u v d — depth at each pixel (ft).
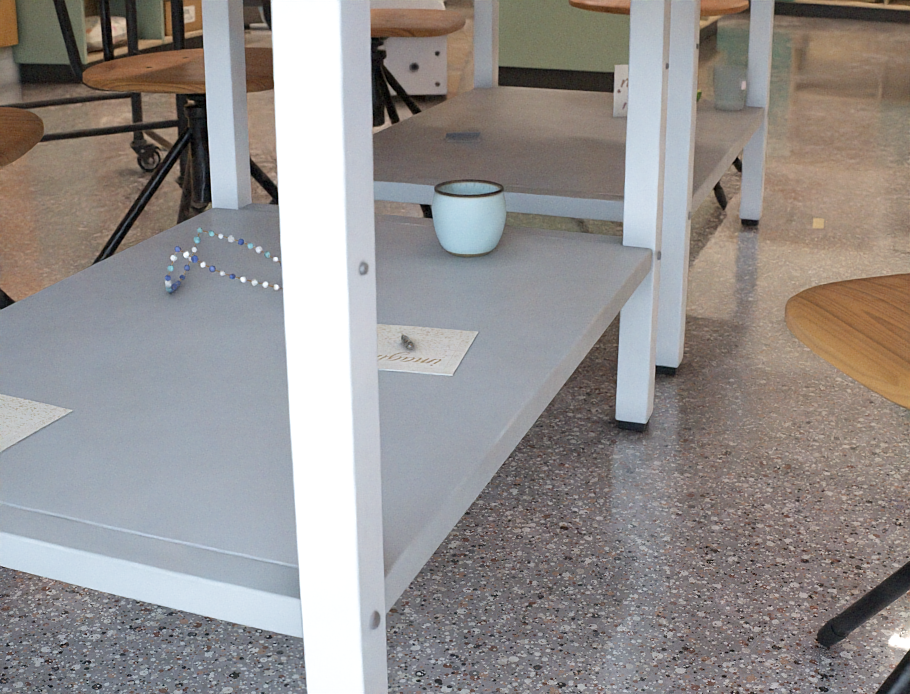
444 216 5.322
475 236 5.326
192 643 4.250
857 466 5.511
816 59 17.842
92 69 7.075
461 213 5.284
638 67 5.315
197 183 7.359
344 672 2.889
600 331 4.787
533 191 6.510
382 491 3.394
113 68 7.089
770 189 10.328
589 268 5.265
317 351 2.630
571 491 5.318
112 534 3.160
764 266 8.310
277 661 4.159
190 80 6.556
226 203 6.220
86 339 4.488
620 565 4.746
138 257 5.442
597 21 14.149
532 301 4.867
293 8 2.399
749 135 8.295
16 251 8.709
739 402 6.191
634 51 5.298
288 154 2.505
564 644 4.257
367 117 2.551
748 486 5.345
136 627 4.335
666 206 6.232
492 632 4.329
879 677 4.032
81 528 3.186
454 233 5.329
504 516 5.115
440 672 4.108
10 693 3.947
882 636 4.258
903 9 22.799
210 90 6.047
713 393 6.299
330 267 2.555
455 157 7.276
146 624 4.354
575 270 5.239
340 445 2.686
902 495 5.244
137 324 4.636
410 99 9.657
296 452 2.731
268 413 3.877
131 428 3.769
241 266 5.305
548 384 4.165
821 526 5.006
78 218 9.529
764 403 6.177
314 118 2.460
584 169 6.989
